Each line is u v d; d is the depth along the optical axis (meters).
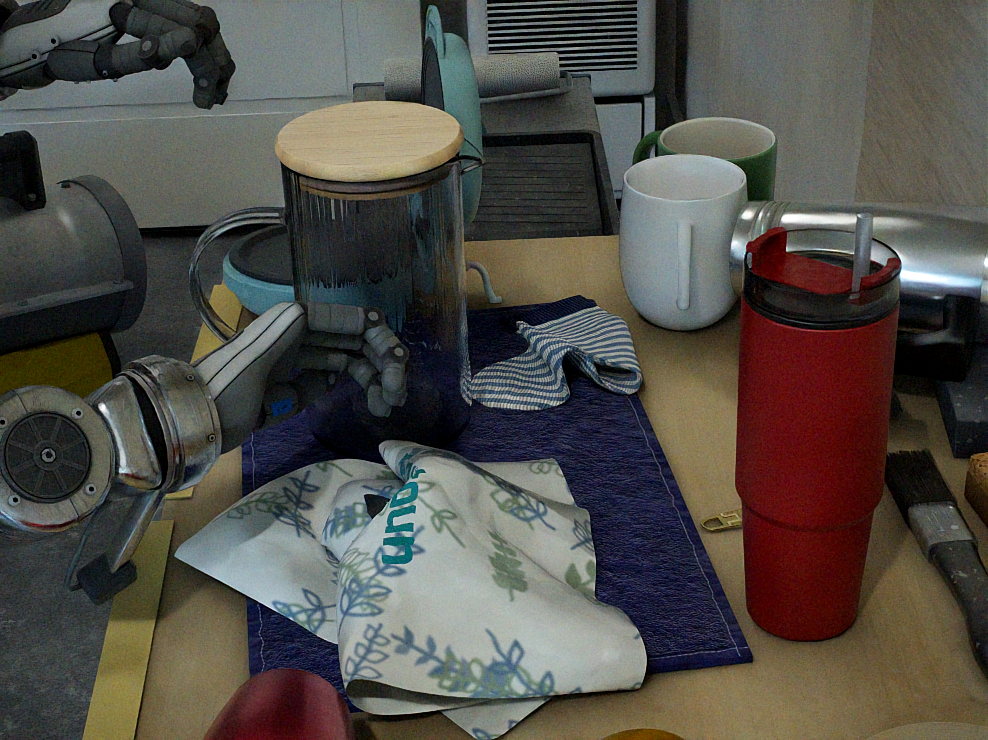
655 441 1.022
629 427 1.037
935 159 1.482
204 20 0.945
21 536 0.775
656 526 0.944
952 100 1.422
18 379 2.463
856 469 0.802
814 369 0.774
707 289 1.117
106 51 0.929
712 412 1.057
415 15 3.033
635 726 0.808
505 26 3.039
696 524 0.952
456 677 0.804
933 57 1.475
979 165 1.353
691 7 3.091
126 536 0.855
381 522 0.847
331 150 0.934
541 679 0.811
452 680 0.803
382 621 0.806
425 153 0.925
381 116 0.976
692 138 1.228
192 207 3.145
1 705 2.027
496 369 1.095
